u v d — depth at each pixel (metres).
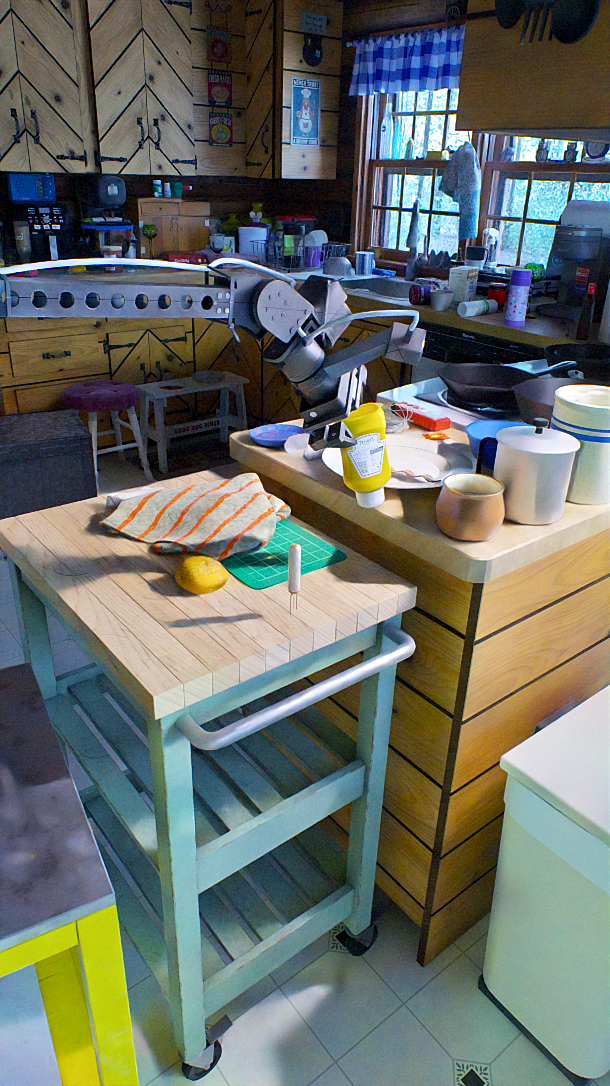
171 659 0.911
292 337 0.927
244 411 3.915
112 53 3.344
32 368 3.398
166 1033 1.333
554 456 1.098
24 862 0.754
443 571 1.126
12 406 3.426
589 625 1.346
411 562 1.177
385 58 3.450
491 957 1.347
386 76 3.487
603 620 1.376
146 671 0.888
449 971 1.453
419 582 1.175
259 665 0.939
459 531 1.079
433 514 1.175
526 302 2.618
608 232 2.736
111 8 3.275
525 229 3.229
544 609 1.215
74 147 3.391
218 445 4.112
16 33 3.091
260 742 1.291
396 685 1.290
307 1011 1.375
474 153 3.203
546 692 1.338
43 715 0.953
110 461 3.855
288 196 4.333
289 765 1.243
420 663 1.224
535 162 3.098
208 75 3.662
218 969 1.235
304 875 1.404
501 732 1.283
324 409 0.968
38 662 1.338
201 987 1.148
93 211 3.771
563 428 1.203
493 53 1.167
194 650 0.929
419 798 1.323
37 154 3.307
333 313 0.932
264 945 1.254
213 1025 1.267
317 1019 1.363
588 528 1.199
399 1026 1.357
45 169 3.350
